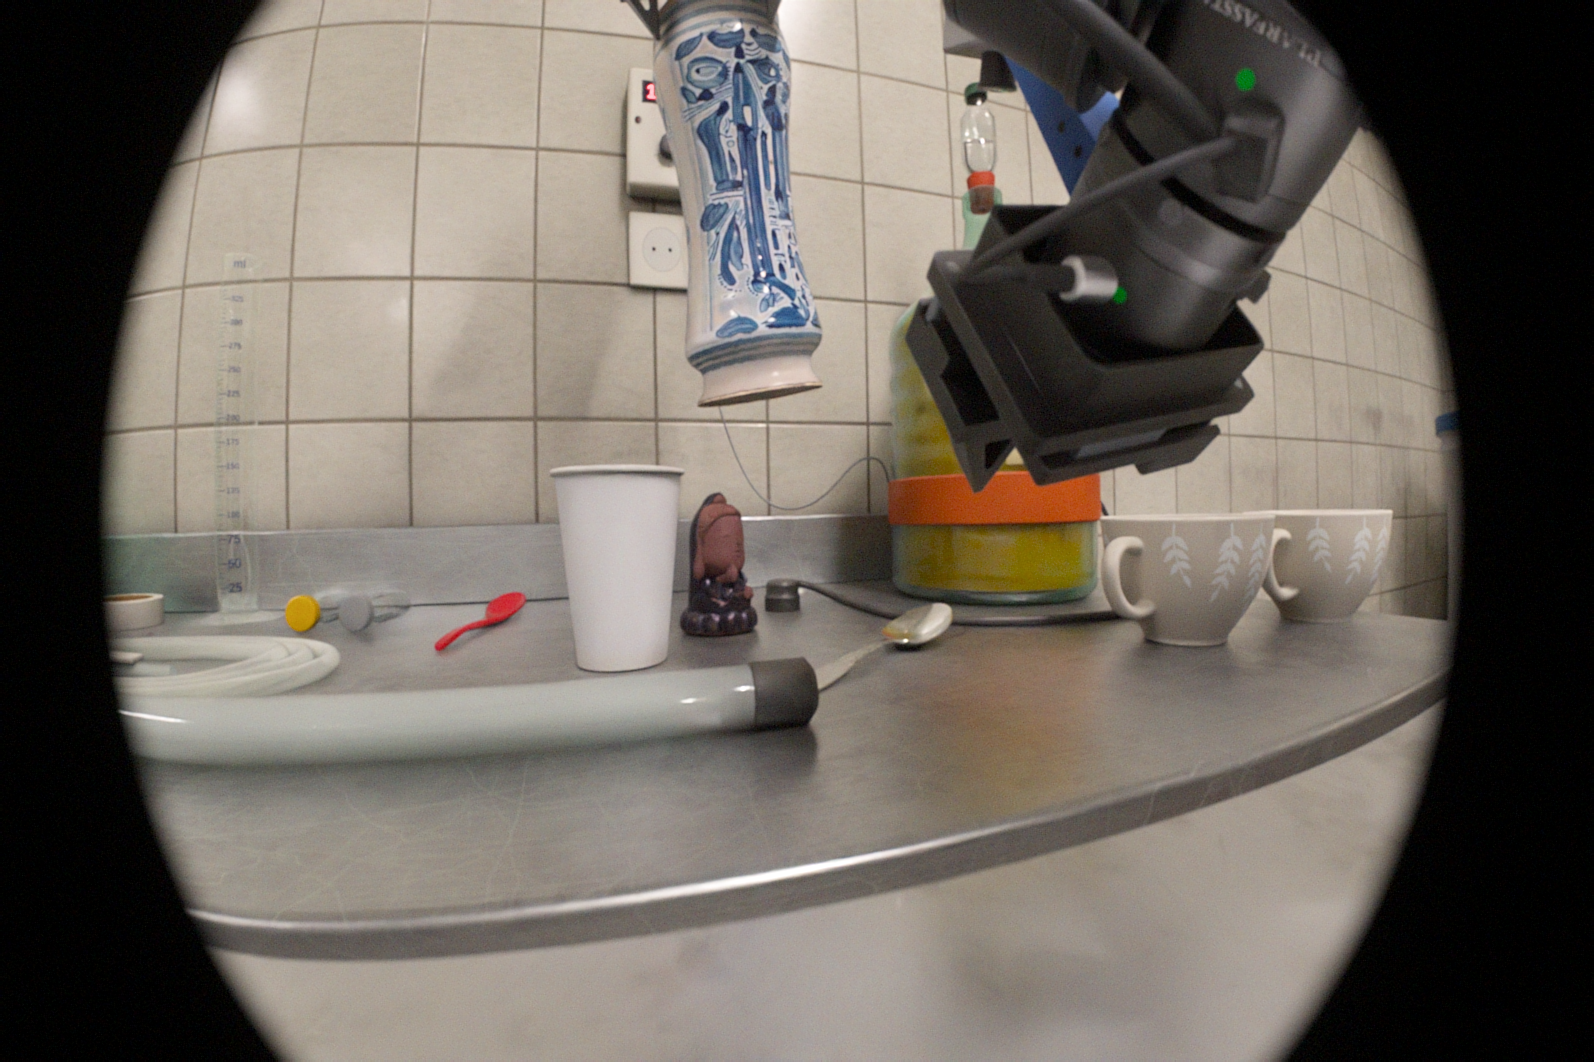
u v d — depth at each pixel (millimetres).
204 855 147
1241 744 223
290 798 193
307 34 643
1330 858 109
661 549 385
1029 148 923
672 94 454
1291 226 135
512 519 724
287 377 651
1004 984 91
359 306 673
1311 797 137
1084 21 124
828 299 832
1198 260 143
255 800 188
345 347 669
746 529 773
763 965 99
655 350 769
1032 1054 77
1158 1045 75
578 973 96
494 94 711
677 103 454
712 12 430
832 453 834
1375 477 1196
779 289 460
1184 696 287
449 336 702
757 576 778
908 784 212
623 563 369
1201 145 113
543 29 726
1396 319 1241
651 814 195
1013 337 179
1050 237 185
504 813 194
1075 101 151
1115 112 156
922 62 872
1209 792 207
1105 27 122
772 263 461
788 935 107
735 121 446
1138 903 108
